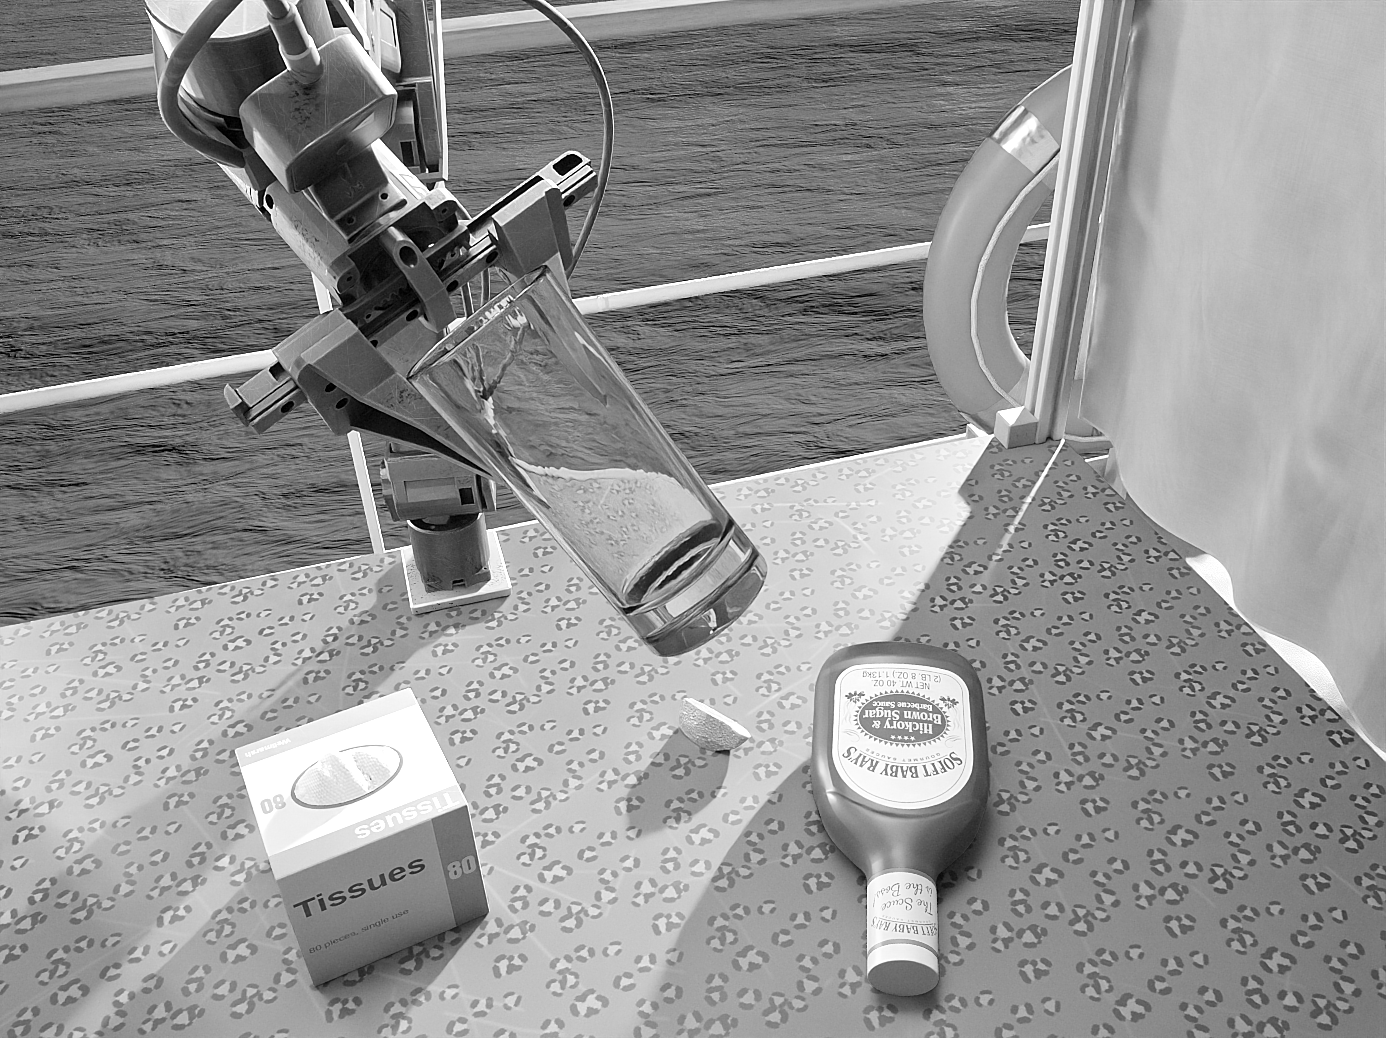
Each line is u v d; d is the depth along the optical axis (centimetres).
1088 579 101.6
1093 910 76.0
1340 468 85.2
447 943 75.4
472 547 99.9
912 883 72.8
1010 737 87.8
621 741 88.6
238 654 97.1
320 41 46.5
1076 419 212.7
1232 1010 70.2
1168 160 100.3
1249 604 96.2
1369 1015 69.6
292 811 71.1
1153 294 105.7
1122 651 94.6
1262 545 93.6
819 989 72.2
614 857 80.3
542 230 48.1
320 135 41.2
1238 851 79.2
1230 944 73.7
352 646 97.5
